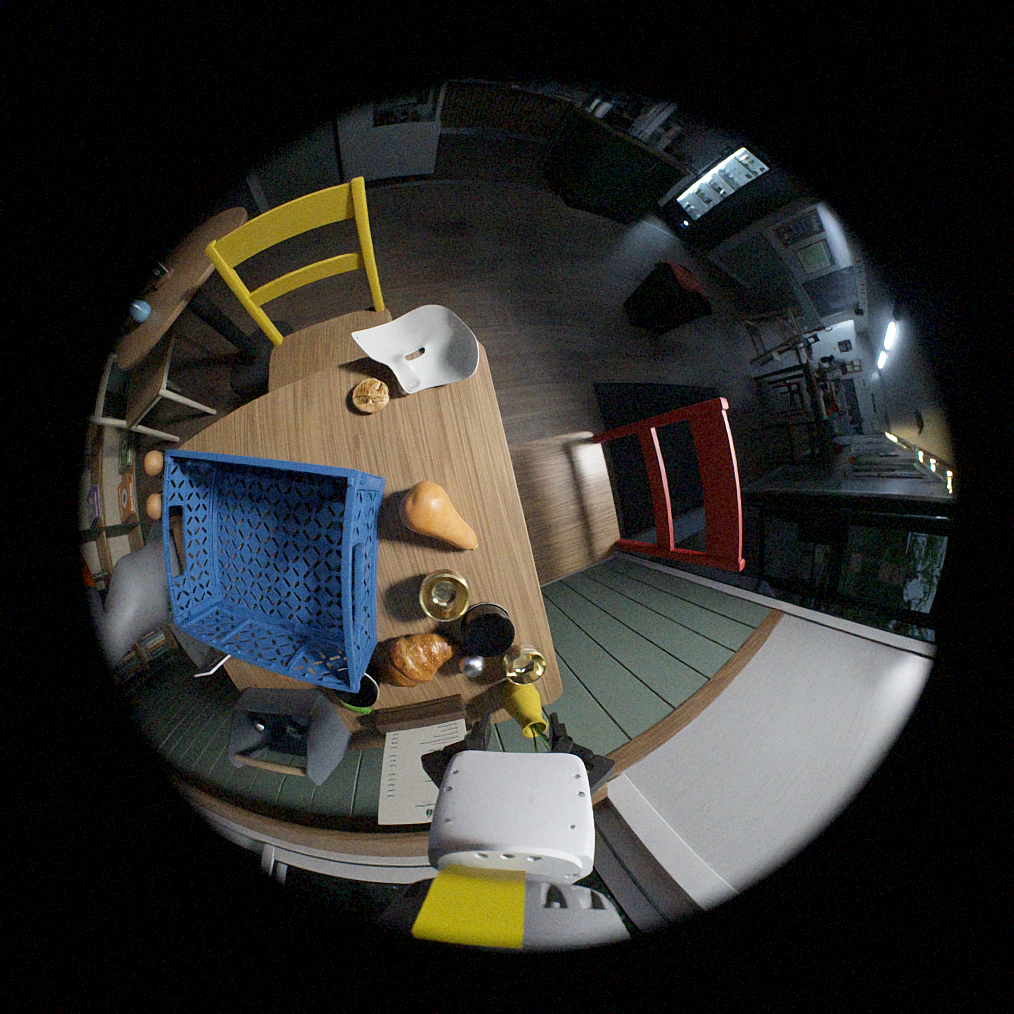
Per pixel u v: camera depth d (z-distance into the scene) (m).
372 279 0.409
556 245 1.125
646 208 1.007
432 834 0.058
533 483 0.703
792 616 0.401
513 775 0.112
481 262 1.010
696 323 1.534
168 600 0.171
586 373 1.231
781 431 2.159
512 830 0.064
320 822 0.136
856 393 2.475
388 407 0.321
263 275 0.589
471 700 0.386
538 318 1.133
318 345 0.491
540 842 0.055
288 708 0.233
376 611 0.334
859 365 1.996
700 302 0.921
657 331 1.374
